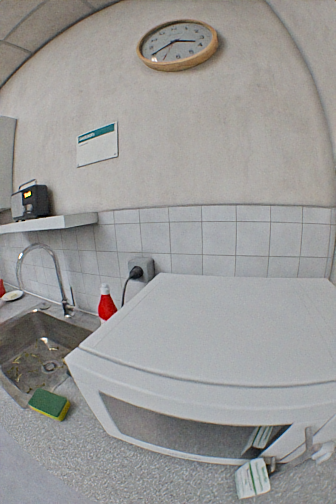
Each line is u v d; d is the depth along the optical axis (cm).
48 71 62.0
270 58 33.0
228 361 18.8
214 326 26.3
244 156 46.6
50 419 26.4
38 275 90.0
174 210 56.4
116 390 17.4
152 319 29.5
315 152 38.2
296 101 35.6
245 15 27.1
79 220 58.0
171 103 49.3
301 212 43.4
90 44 50.8
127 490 12.1
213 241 54.4
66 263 78.4
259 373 16.0
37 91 67.2
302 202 43.4
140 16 39.5
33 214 67.2
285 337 20.7
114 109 56.0
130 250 64.8
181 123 50.1
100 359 20.4
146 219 60.2
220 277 45.4
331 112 29.0
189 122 49.3
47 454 16.5
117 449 22.1
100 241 68.6
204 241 55.4
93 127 60.4
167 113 50.6
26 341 71.6
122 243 65.3
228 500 8.2
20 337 68.9
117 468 17.3
